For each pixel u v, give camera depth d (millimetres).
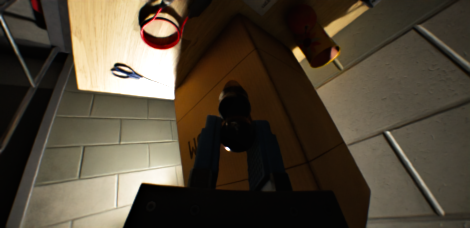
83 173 802
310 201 65
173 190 61
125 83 399
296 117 214
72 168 782
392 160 334
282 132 202
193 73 419
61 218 659
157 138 1196
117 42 291
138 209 53
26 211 602
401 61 344
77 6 214
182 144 405
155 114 1294
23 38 913
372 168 362
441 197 266
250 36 281
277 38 418
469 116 254
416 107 315
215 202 60
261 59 252
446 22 289
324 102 483
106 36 272
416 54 323
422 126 303
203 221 54
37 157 707
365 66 404
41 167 705
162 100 1411
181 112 437
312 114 273
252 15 332
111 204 807
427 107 301
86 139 894
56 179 719
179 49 358
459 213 246
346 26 453
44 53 1046
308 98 309
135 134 1105
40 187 667
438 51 295
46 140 765
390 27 366
